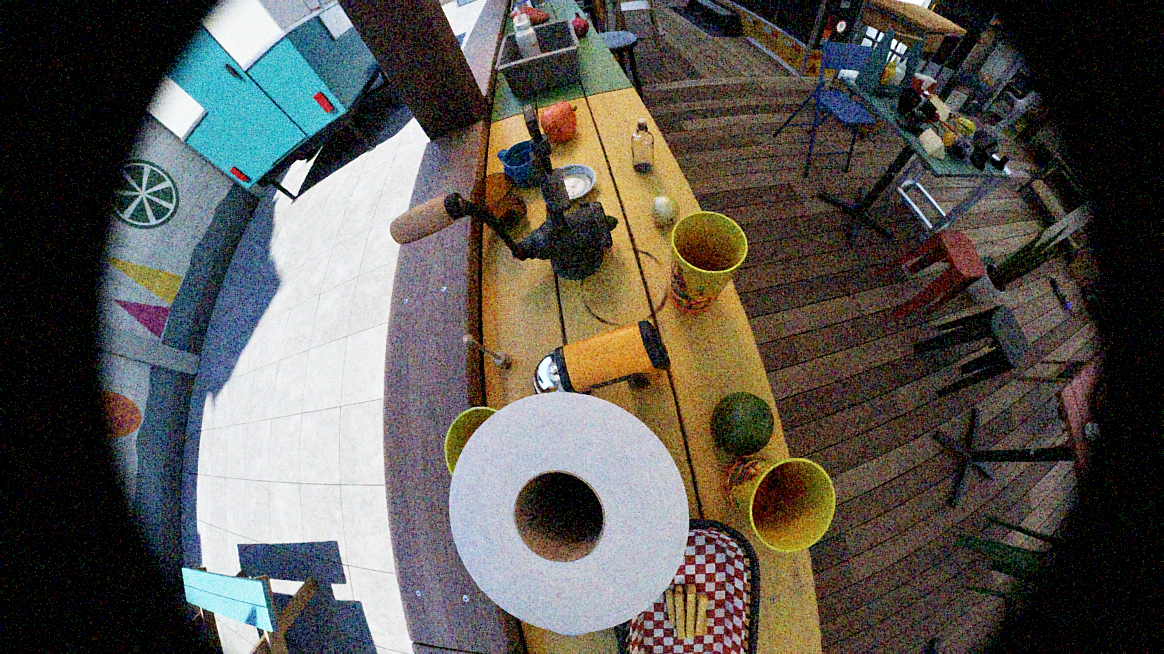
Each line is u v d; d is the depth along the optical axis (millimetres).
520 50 670
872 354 1174
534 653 261
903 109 746
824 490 198
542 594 110
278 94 1474
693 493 313
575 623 104
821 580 881
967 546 700
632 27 2784
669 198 406
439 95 477
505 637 236
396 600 1059
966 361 1044
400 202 2049
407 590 262
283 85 1437
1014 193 1313
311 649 925
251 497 1349
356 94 2072
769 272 1398
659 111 1973
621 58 1356
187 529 1297
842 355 1201
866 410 1096
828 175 1573
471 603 253
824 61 1020
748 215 1532
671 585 276
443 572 268
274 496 1332
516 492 129
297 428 1487
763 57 2222
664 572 108
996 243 1213
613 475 127
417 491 306
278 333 1835
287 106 1613
